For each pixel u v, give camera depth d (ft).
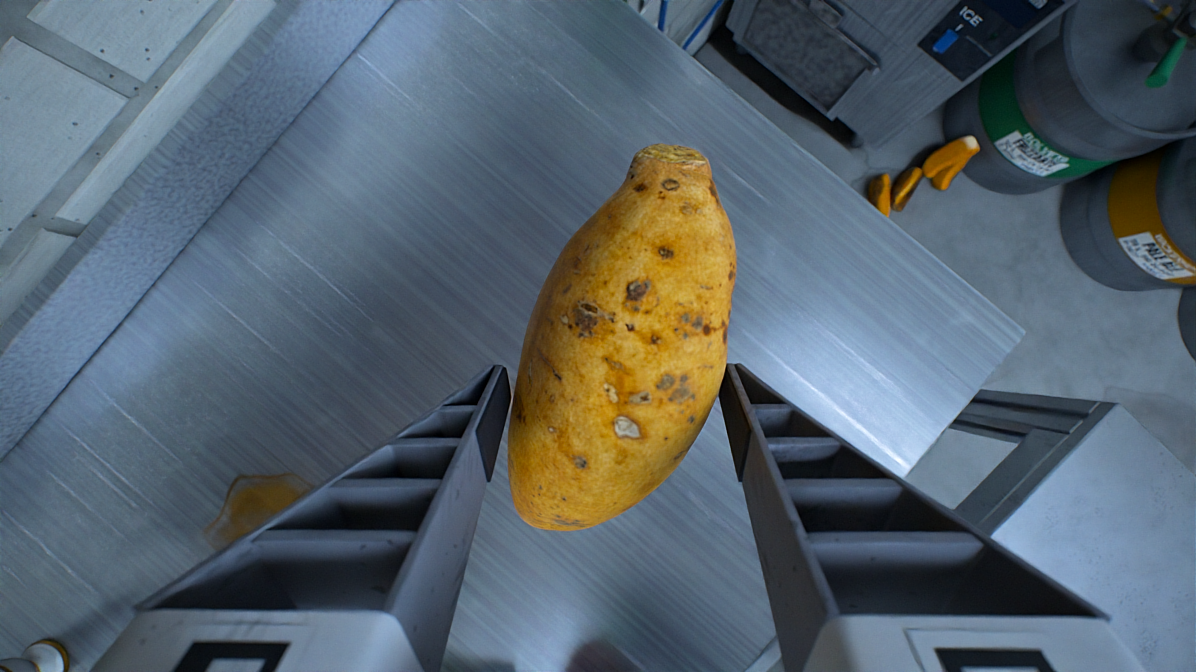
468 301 1.293
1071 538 1.324
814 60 3.564
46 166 0.997
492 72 1.305
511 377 1.288
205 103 1.110
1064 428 1.406
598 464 0.355
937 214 4.238
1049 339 4.207
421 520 0.311
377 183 1.302
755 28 3.707
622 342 0.339
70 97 0.951
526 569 1.277
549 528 0.440
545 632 1.273
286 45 1.146
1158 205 3.468
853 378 1.280
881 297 1.284
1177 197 3.336
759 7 3.513
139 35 0.969
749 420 0.347
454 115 1.304
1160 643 1.316
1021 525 1.326
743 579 1.272
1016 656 0.199
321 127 1.307
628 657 1.270
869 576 0.267
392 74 1.308
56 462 1.294
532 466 0.383
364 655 0.207
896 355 1.280
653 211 0.339
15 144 0.934
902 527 0.294
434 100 1.305
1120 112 3.229
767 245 1.289
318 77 1.274
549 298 0.374
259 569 0.270
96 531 1.290
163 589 0.233
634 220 0.341
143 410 1.295
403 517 0.310
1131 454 1.327
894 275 1.284
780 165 1.293
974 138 3.829
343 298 1.296
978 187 4.240
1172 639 1.316
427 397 1.289
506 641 1.274
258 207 1.304
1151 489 1.325
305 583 0.282
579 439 0.352
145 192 1.114
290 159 1.306
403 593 0.232
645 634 1.271
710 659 1.268
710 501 1.277
